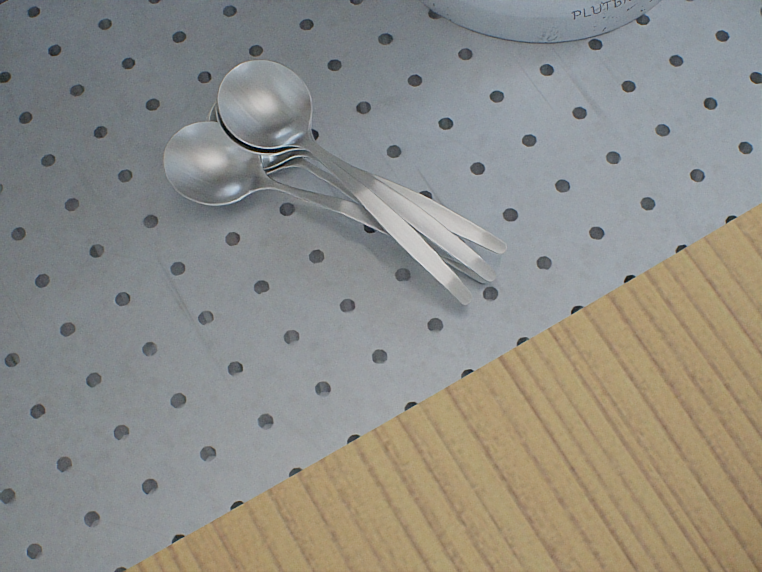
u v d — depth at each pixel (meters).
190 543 0.514
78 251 0.566
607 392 0.529
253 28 0.605
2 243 0.569
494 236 0.544
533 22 0.581
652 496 0.512
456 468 0.520
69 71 0.601
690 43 0.591
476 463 0.521
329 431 0.530
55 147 0.586
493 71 0.590
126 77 0.598
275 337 0.546
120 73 0.599
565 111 0.581
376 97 0.588
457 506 0.515
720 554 0.502
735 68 0.585
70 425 0.536
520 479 0.518
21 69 0.603
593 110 0.580
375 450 0.525
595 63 0.589
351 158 0.576
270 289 0.555
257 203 0.570
